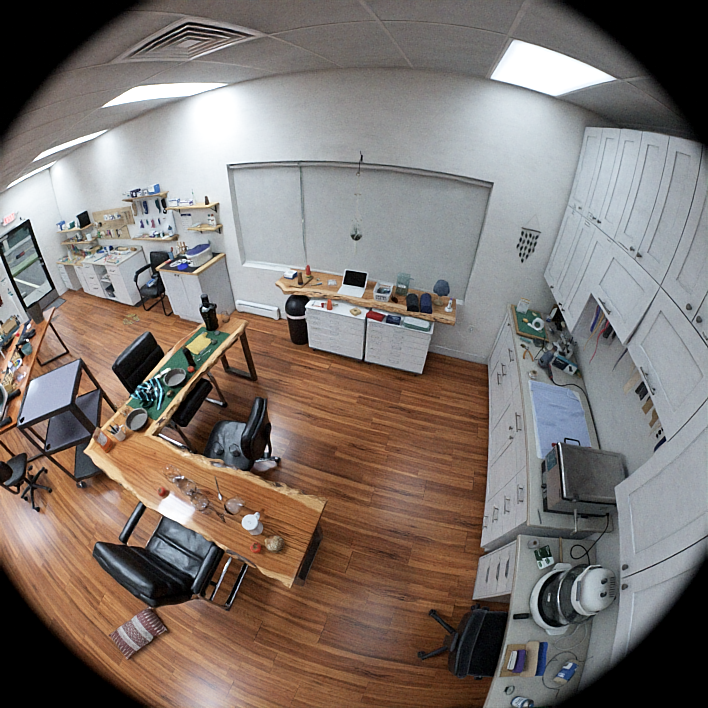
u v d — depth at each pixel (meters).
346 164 2.519
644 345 0.975
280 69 1.784
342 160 2.468
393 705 0.998
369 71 1.824
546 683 0.616
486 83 1.614
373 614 1.564
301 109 2.204
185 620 1.369
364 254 3.167
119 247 4.051
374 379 3.266
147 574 0.983
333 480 2.382
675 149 0.566
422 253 2.946
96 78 0.734
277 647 1.336
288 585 1.168
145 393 1.939
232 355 3.488
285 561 1.261
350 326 3.112
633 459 1.182
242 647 1.298
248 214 3.238
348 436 2.719
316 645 1.374
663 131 0.805
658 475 0.688
